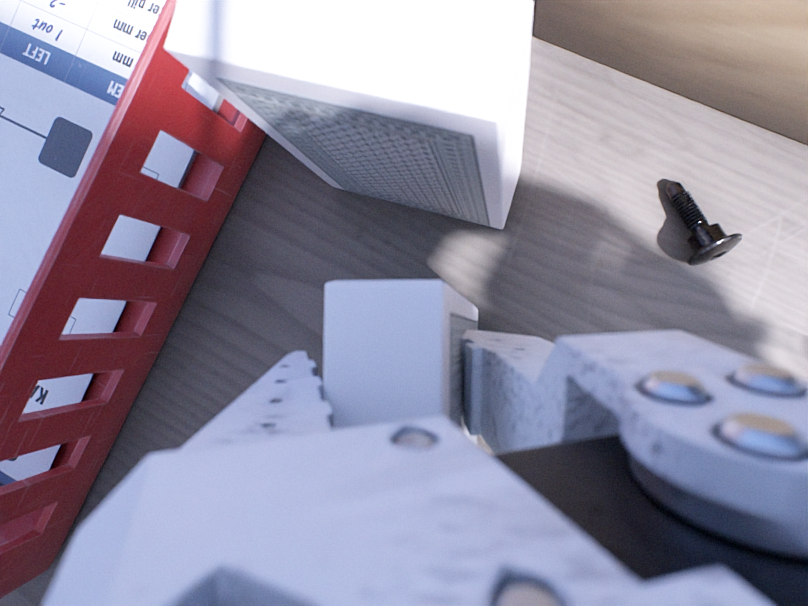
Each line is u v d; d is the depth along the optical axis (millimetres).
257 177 188
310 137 125
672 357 61
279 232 186
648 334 70
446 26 86
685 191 159
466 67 85
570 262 169
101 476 195
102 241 138
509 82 84
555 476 50
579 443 57
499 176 113
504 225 173
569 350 65
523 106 114
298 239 185
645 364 58
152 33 124
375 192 170
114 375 175
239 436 65
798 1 112
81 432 170
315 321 183
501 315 172
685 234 163
